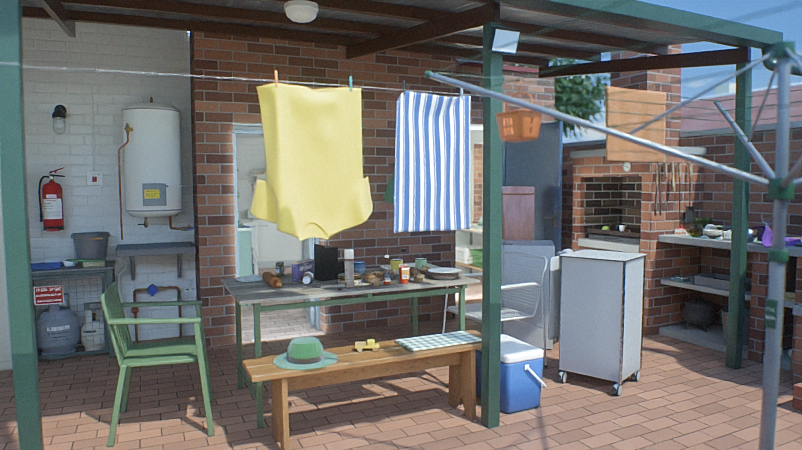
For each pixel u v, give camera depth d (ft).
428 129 9.449
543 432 9.952
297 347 9.244
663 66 14.748
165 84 15.820
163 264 16.107
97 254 14.555
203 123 14.945
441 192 9.558
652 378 12.634
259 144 31.010
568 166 22.301
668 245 16.322
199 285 15.444
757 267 13.516
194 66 14.783
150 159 14.391
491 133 9.769
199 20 14.573
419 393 11.912
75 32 13.457
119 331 9.983
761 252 13.320
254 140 30.880
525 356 10.790
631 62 15.728
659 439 9.571
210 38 14.875
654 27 10.755
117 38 15.213
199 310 11.163
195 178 15.414
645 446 9.325
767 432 6.156
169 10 11.863
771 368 6.104
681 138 17.500
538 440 9.639
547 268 14.764
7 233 6.843
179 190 15.090
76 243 14.399
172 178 14.798
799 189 14.256
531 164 20.266
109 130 15.286
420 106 9.317
